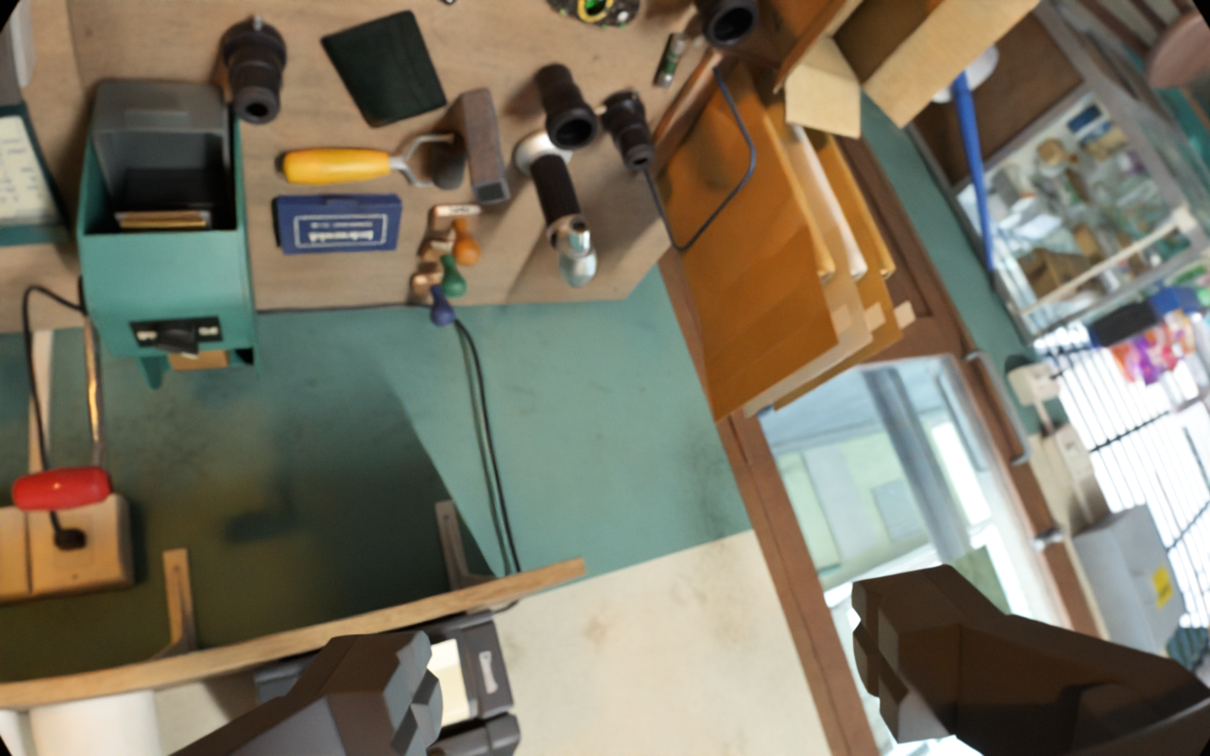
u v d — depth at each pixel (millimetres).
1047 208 1662
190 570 580
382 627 424
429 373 785
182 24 363
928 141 1711
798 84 491
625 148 544
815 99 504
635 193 711
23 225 453
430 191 604
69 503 357
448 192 614
